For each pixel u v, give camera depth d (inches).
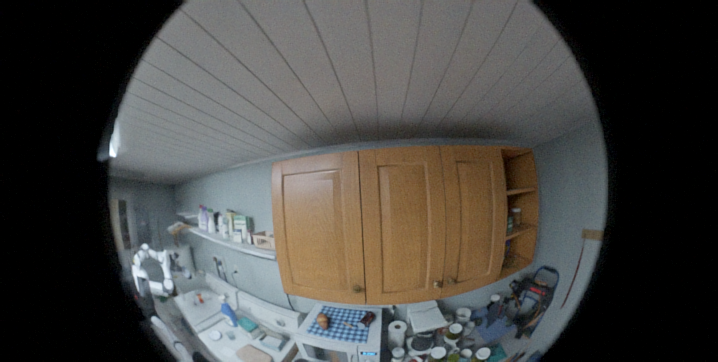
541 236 24.05
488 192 20.55
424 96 18.27
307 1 4.98
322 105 20.25
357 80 15.52
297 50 9.92
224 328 18.28
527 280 14.32
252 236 33.26
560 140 14.59
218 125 18.47
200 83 8.35
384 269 22.59
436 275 20.77
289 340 23.94
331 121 25.47
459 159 21.89
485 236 19.89
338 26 7.98
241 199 42.89
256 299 32.99
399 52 11.01
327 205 24.70
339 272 23.45
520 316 18.95
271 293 38.43
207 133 19.44
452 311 29.32
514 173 25.91
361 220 23.79
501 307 20.12
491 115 19.96
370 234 23.19
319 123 25.78
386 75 14.63
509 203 28.23
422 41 9.17
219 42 5.25
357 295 22.49
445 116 23.44
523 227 19.76
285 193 26.40
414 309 25.90
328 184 24.98
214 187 46.63
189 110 11.22
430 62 11.76
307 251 24.58
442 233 21.38
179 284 26.42
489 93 14.25
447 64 11.48
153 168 21.36
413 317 23.68
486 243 19.70
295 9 5.46
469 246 20.31
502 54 6.83
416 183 22.81
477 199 20.82
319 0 5.12
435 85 15.54
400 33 8.64
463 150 21.86
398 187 23.20
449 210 21.53
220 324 18.91
